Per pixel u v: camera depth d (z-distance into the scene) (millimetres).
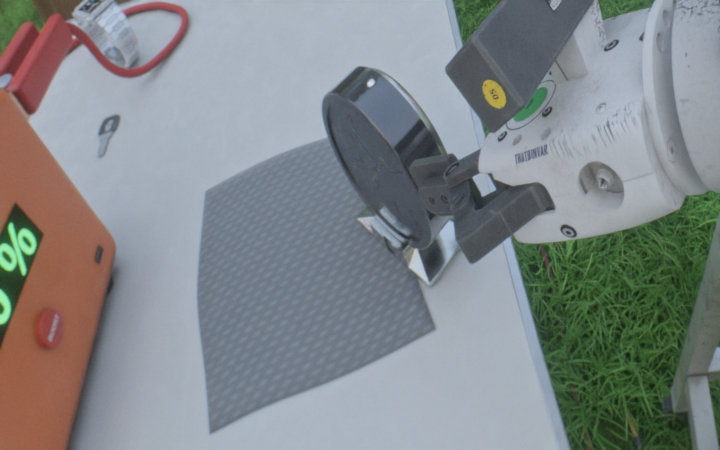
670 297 1096
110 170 447
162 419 307
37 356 268
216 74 541
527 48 211
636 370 999
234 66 550
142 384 320
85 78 533
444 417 327
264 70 546
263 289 379
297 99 518
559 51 223
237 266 390
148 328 349
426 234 352
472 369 350
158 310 359
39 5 954
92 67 546
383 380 342
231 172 454
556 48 221
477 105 211
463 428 323
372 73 345
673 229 1227
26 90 331
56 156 454
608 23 288
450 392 339
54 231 306
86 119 490
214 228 412
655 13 223
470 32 1710
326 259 400
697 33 202
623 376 1004
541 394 340
